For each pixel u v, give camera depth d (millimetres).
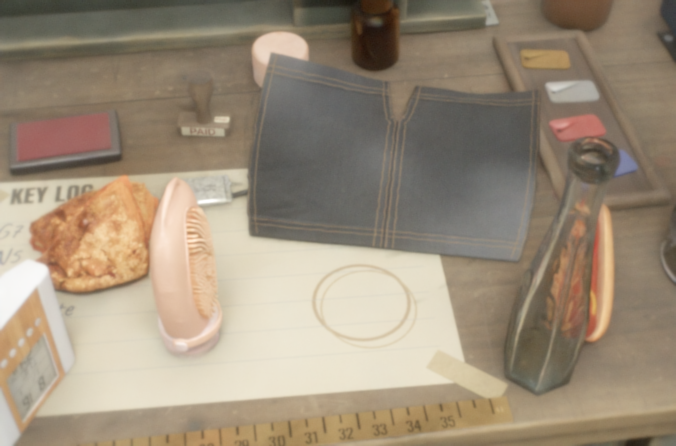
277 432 694
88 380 722
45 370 697
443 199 859
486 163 893
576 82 974
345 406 712
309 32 1020
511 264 813
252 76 983
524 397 721
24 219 836
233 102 954
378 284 794
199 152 901
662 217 855
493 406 713
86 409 705
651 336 763
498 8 1078
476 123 933
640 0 1096
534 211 857
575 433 723
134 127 924
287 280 795
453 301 783
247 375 728
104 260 757
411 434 696
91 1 1018
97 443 684
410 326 764
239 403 711
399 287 792
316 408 710
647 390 727
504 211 851
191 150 903
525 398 720
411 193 863
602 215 816
